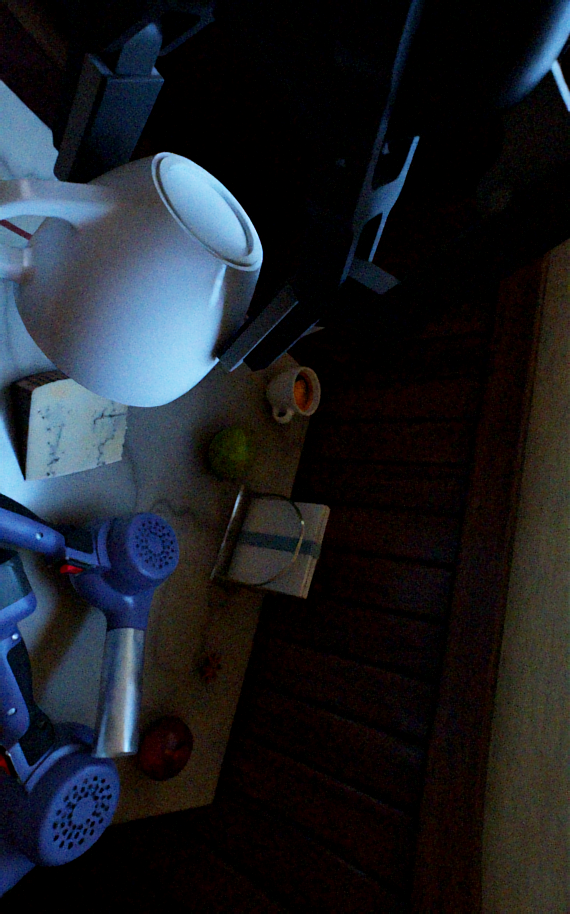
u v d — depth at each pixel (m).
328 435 0.803
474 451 0.642
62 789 0.403
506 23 0.093
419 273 0.120
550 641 0.540
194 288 0.143
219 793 0.680
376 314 0.130
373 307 0.130
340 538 0.722
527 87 0.098
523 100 0.102
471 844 0.499
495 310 0.701
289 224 1.069
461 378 0.711
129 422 0.547
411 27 0.095
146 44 0.135
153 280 0.139
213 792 0.658
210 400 0.638
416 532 0.663
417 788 0.555
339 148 0.109
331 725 0.631
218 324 0.155
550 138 0.103
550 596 0.556
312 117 0.114
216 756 0.661
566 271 0.688
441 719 0.550
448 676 0.562
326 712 0.641
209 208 0.153
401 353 0.784
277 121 0.787
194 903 0.648
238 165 0.884
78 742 0.434
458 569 0.598
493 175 0.110
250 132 0.817
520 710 0.533
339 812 0.589
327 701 0.645
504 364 0.663
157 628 0.582
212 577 0.641
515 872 0.495
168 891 0.672
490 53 0.096
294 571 0.602
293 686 0.678
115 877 0.723
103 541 0.449
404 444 0.721
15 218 0.430
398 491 0.699
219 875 0.642
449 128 0.107
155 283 0.139
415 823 0.545
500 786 0.519
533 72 0.096
